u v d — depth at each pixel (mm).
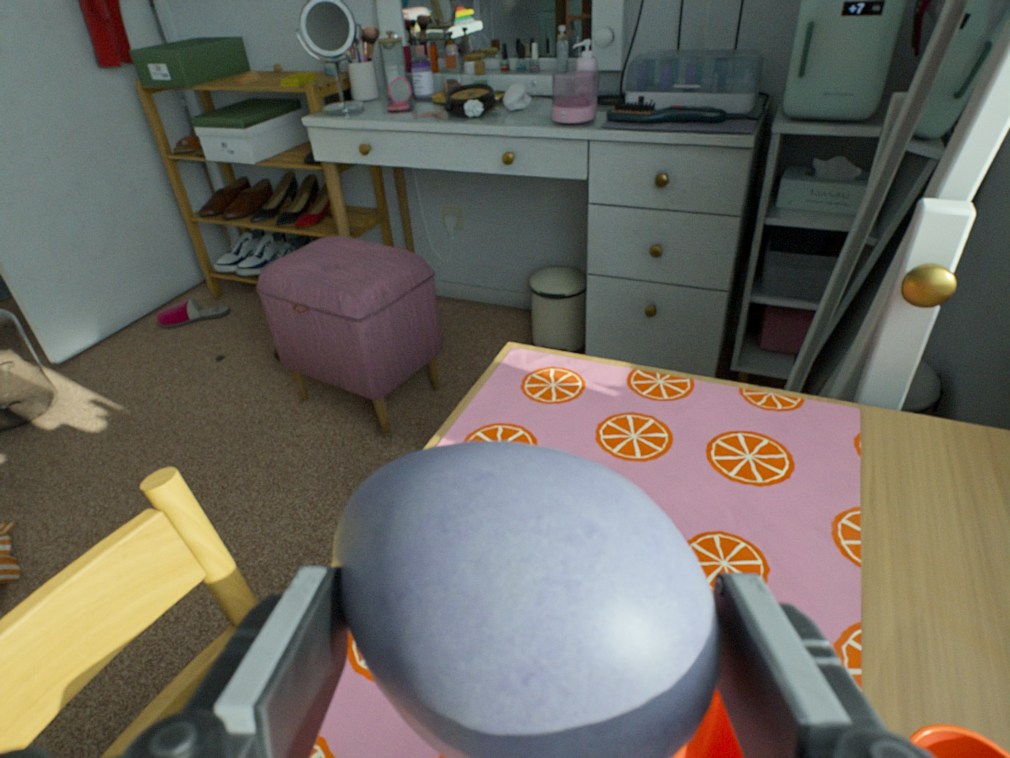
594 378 671
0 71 1891
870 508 503
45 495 1675
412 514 107
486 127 1557
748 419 600
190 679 539
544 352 720
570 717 91
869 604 433
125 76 2244
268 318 1774
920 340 594
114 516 1595
